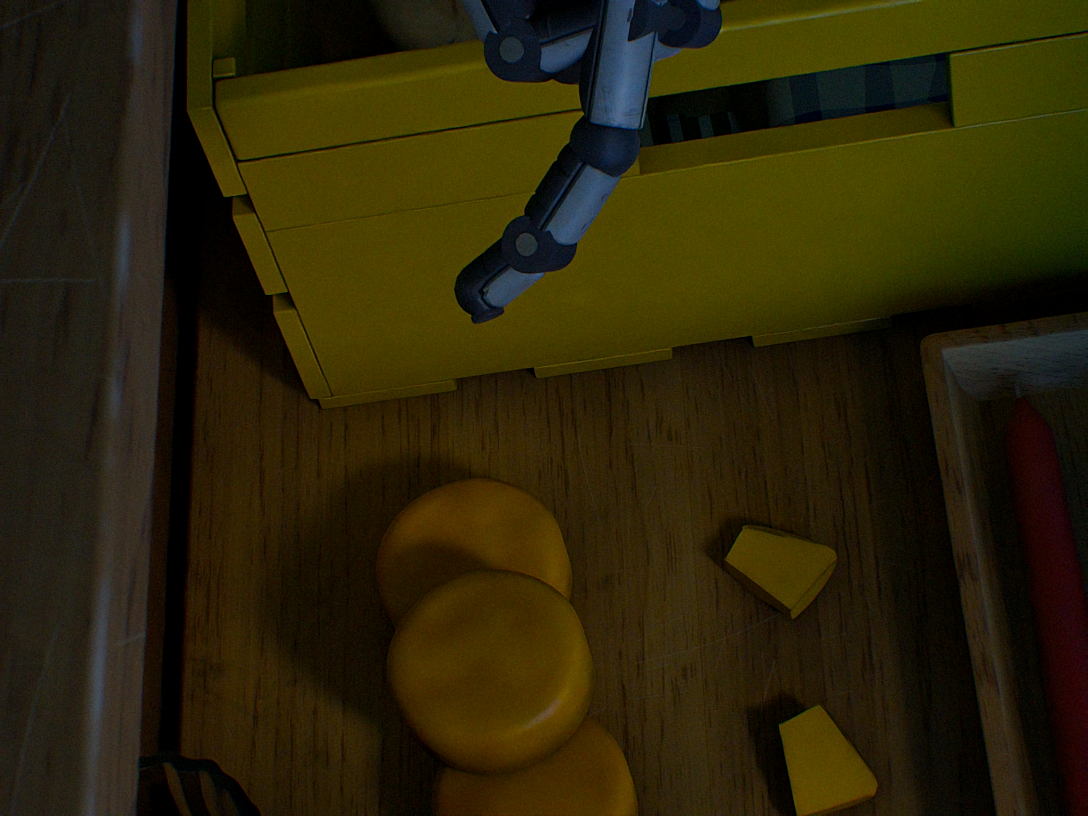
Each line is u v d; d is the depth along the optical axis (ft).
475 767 3.246
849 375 3.585
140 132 1.228
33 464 1.133
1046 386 3.498
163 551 3.618
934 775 3.281
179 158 3.938
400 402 3.671
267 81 3.170
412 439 3.638
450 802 3.259
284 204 3.317
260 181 3.278
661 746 3.355
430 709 3.225
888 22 3.117
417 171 3.282
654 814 3.310
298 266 3.420
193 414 3.715
